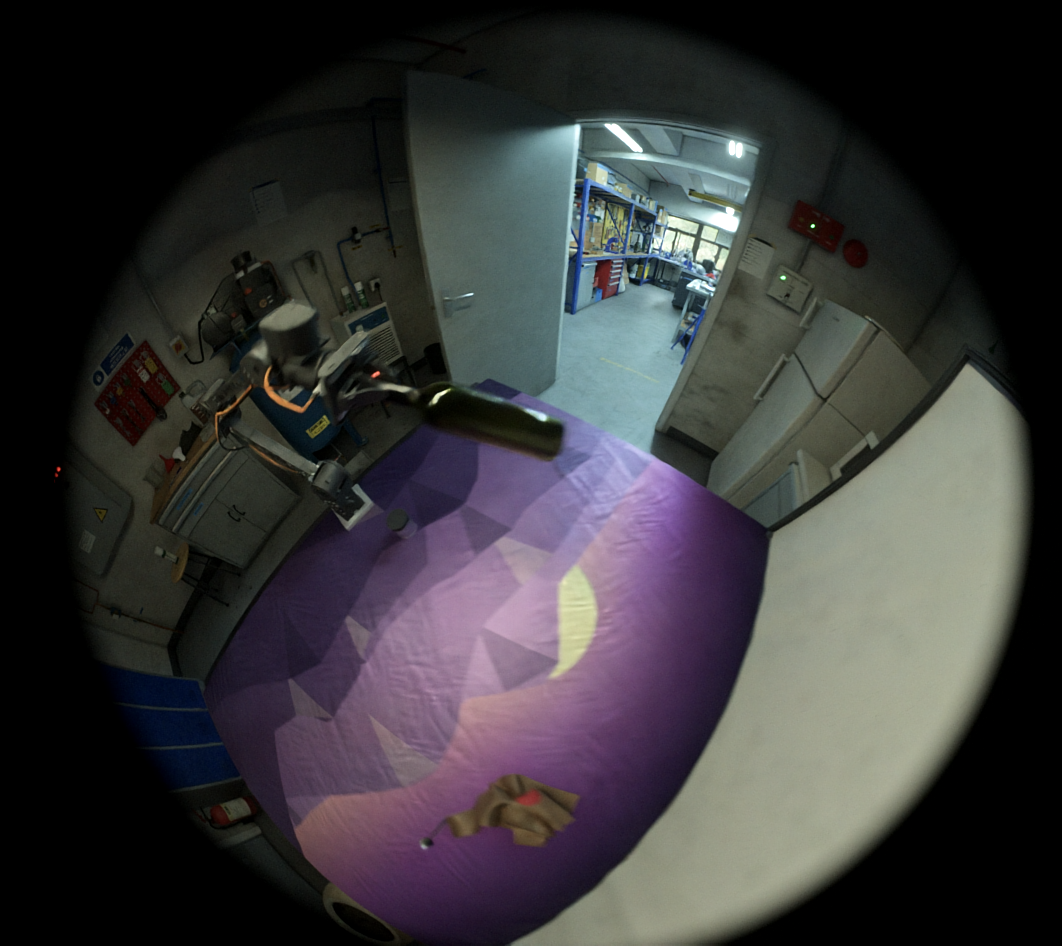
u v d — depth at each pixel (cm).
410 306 181.0
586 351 259.7
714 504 73.1
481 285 100.1
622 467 79.2
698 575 60.5
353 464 162.0
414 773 31.0
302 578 53.0
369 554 59.7
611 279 361.9
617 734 39.5
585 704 43.8
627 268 494.5
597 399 210.6
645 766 34.3
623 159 158.5
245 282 47.6
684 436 182.6
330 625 47.7
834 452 66.6
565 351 256.8
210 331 40.6
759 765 20.0
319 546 59.0
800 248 49.5
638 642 51.5
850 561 29.9
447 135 32.0
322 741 29.7
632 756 36.1
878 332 28.6
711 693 43.0
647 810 26.9
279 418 100.3
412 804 25.7
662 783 31.0
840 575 31.3
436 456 78.7
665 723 40.1
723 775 24.5
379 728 35.9
